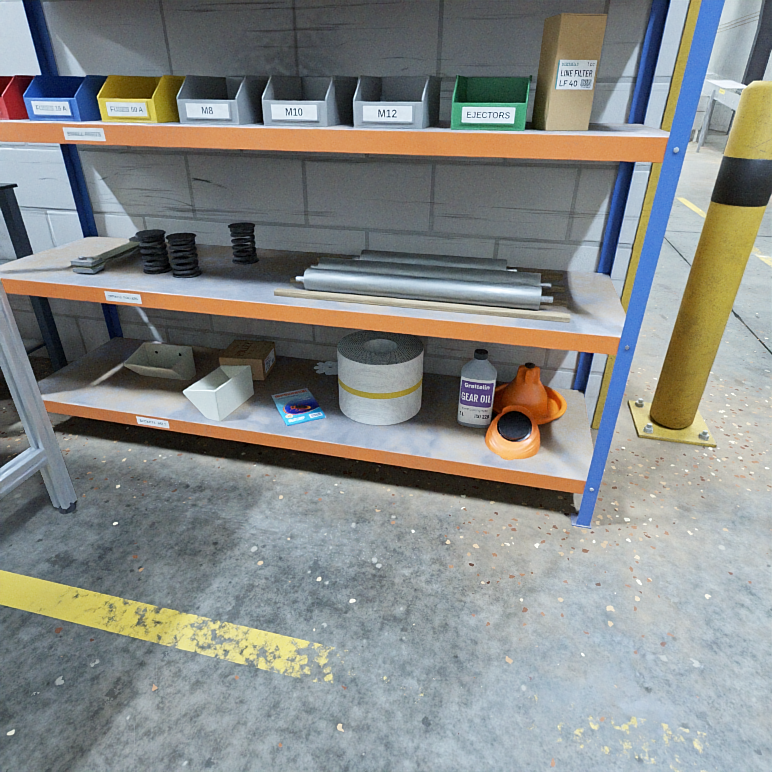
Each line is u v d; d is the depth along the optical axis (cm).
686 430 182.4
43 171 189.3
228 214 180.3
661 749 94.6
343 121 126.6
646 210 149.4
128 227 191.7
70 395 172.9
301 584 125.7
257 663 108.3
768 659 109.8
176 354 183.6
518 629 115.6
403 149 109.9
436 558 133.1
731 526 143.6
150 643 112.1
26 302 219.6
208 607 120.0
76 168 184.2
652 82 132.3
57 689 103.3
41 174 190.0
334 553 134.3
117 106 125.6
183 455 169.9
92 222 192.7
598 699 102.3
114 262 165.4
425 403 170.0
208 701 101.5
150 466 164.8
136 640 112.6
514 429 146.3
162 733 96.4
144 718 98.7
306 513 146.9
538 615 118.7
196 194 179.6
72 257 170.0
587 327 121.9
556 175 151.1
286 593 123.5
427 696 102.6
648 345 246.9
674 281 331.8
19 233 184.3
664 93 136.5
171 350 183.2
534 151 104.4
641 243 153.7
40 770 91.0
